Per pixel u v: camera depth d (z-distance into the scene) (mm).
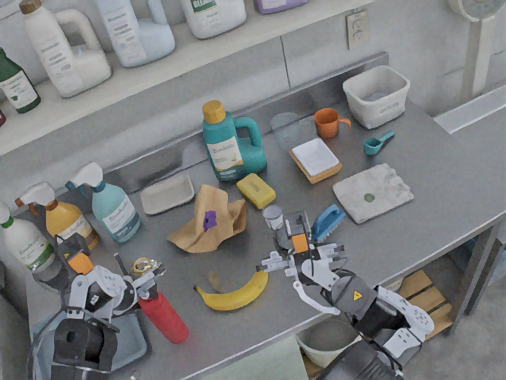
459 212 1035
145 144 1232
